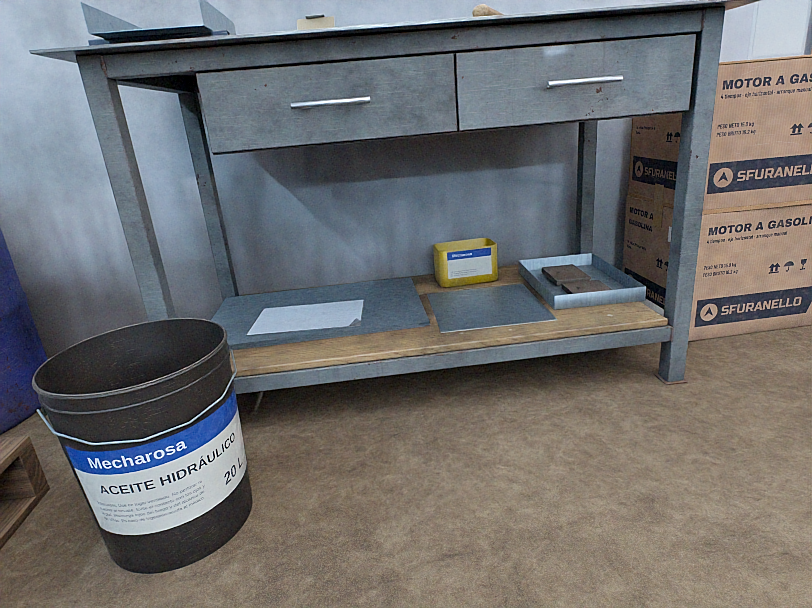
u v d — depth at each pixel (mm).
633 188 1721
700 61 1061
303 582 839
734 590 763
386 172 1723
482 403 1303
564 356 1506
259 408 1370
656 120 1544
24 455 1053
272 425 1287
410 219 1784
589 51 1032
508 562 843
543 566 830
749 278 1482
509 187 1783
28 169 1608
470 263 1602
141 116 1592
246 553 906
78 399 744
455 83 1041
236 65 978
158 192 1670
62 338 1797
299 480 1080
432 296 1551
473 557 858
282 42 973
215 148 1020
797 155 1369
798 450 1040
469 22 964
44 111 1560
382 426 1243
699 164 1133
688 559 820
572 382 1364
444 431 1202
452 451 1130
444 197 1771
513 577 815
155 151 1629
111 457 785
